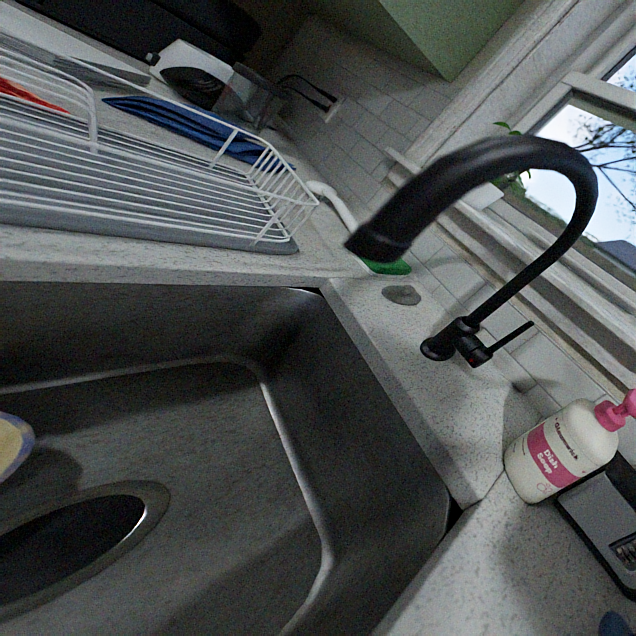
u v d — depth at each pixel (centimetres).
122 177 25.9
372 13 44.0
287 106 77.0
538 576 18.2
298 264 30.9
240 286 26.5
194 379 28.3
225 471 24.0
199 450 24.1
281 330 32.6
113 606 16.4
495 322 39.3
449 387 28.6
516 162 11.7
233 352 32.0
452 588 15.1
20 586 15.3
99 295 19.9
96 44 49.7
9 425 17.1
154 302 22.7
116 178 25.4
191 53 52.0
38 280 17.2
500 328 38.9
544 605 17.0
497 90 47.9
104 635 15.6
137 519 19.4
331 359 29.6
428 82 54.0
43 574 16.0
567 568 19.8
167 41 55.7
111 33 51.4
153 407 24.7
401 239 11.4
